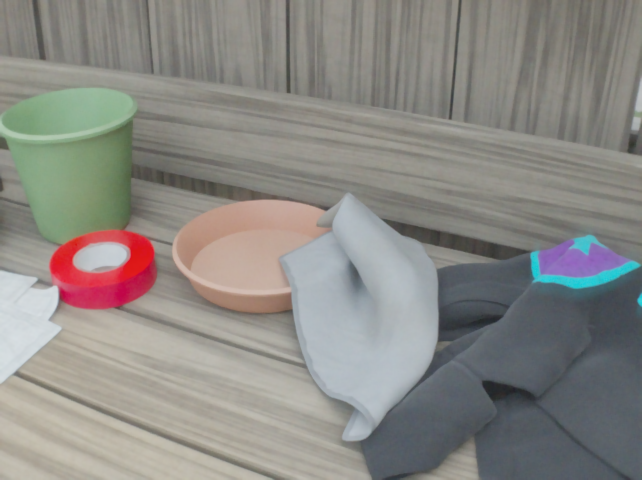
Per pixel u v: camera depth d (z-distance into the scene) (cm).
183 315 48.4
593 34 51.8
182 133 64.4
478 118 59.0
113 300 48.7
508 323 42.6
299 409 40.8
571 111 55.3
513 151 52.3
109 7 69.0
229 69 66.8
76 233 55.1
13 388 41.6
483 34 55.4
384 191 58.6
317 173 60.4
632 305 42.7
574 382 40.0
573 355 41.2
